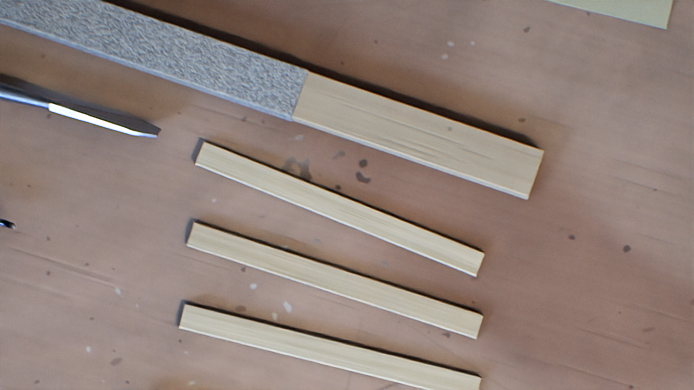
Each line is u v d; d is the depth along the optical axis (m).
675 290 0.495
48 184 0.499
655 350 0.494
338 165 0.499
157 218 0.498
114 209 0.498
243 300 0.495
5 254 0.497
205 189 0.499
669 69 0.502
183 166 0.500
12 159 0.500
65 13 0.500
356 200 0.498
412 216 0.498
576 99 0.501
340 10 0.504
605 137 0.500
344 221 0.496
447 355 0.494
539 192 0.498
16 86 0.502
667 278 0.496
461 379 0.491
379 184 0.499
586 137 0.500
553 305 0.495
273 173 0.498
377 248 0.497
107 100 0.502
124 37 0.499
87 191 0.499
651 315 0.495
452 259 0.495
